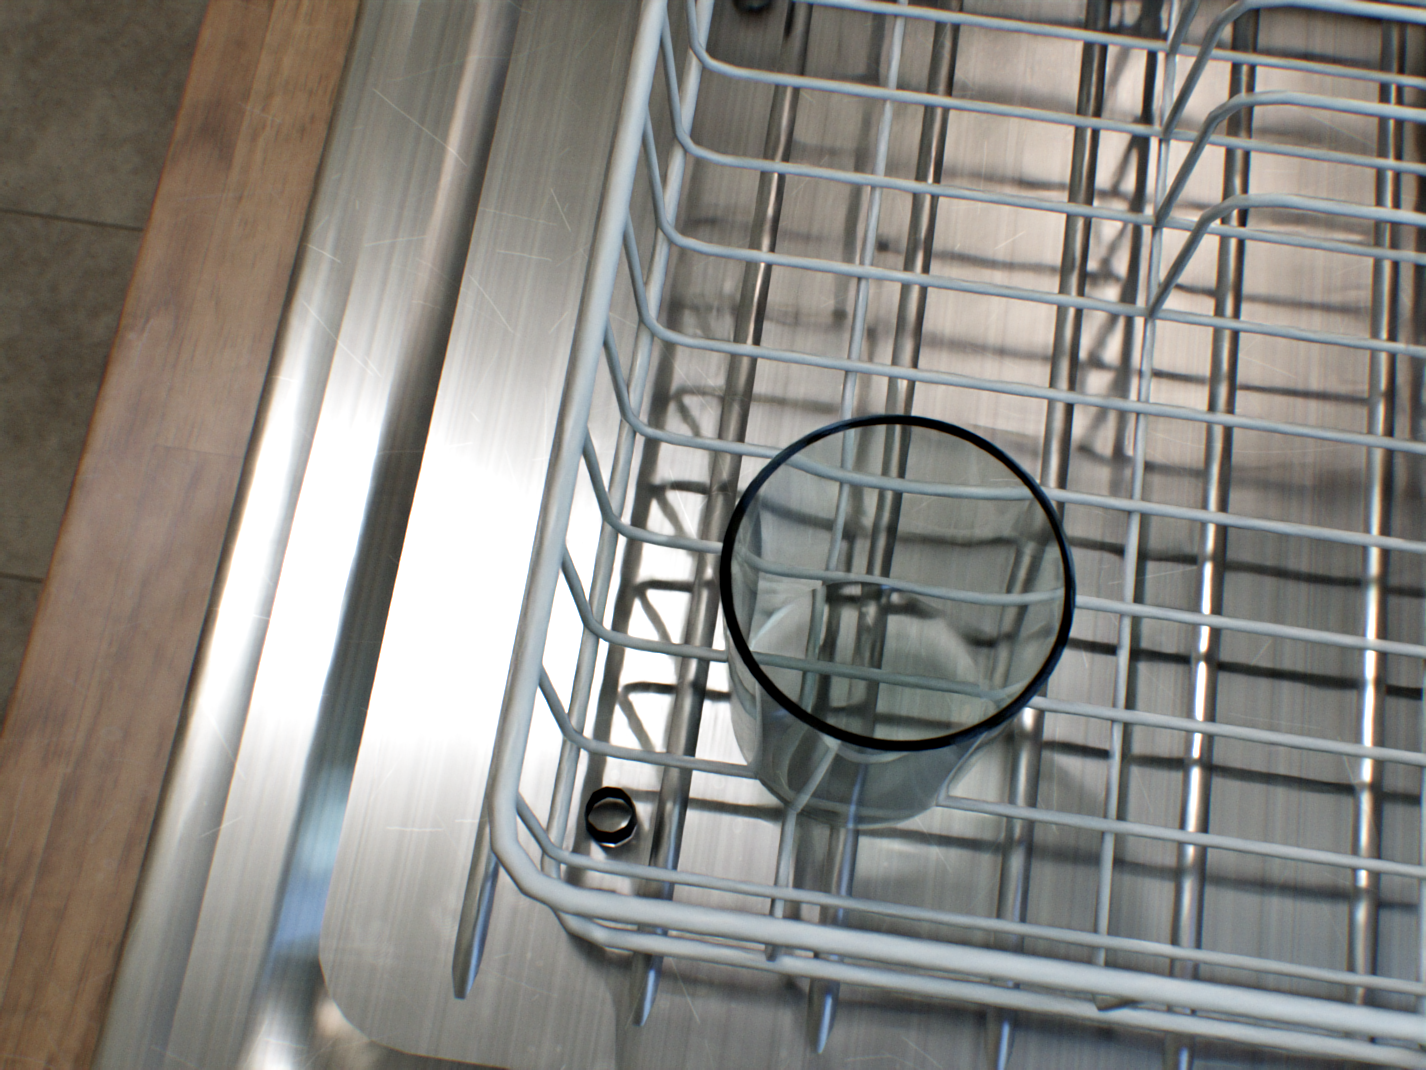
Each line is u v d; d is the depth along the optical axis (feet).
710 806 1.648
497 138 1.865
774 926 1.300
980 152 1.875
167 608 1.681
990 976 1.299
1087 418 1.782
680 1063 1.575
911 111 1.889
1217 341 1.806
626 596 1.710
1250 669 1.704
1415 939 1.627
